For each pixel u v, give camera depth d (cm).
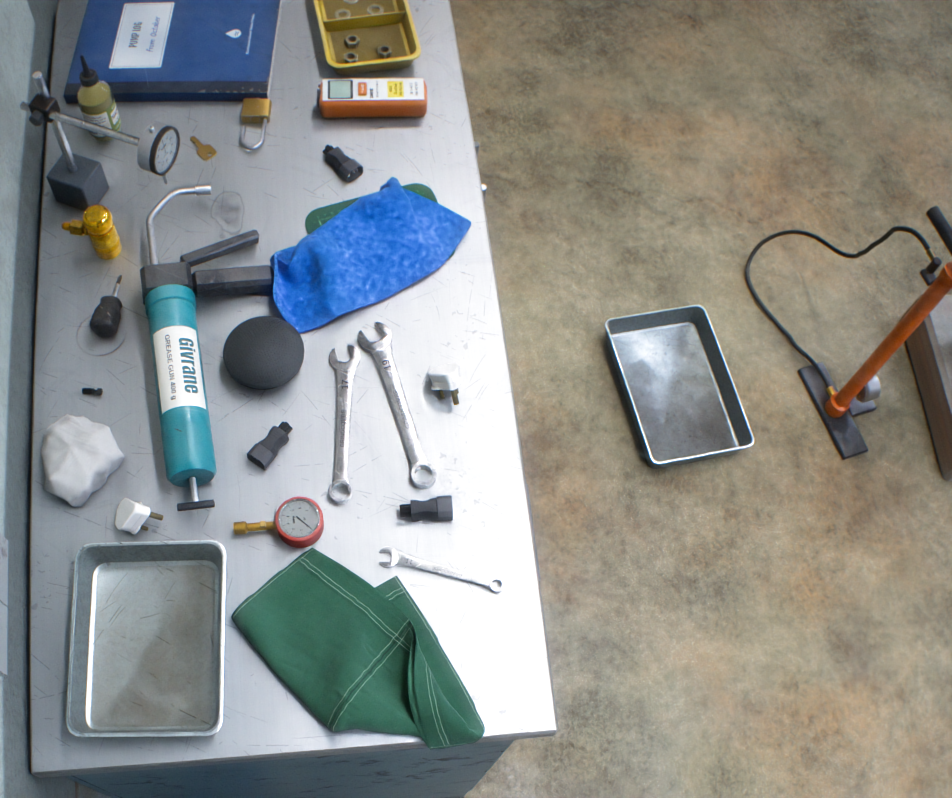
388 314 126.6
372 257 125.4
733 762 204.2
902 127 242.1
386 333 125.1
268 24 136.1
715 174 237.1
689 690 207.6
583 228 232.8
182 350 119.0
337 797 175.3
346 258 125.0
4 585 101.0
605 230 232.8
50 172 125.8
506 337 225.9
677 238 232.4
